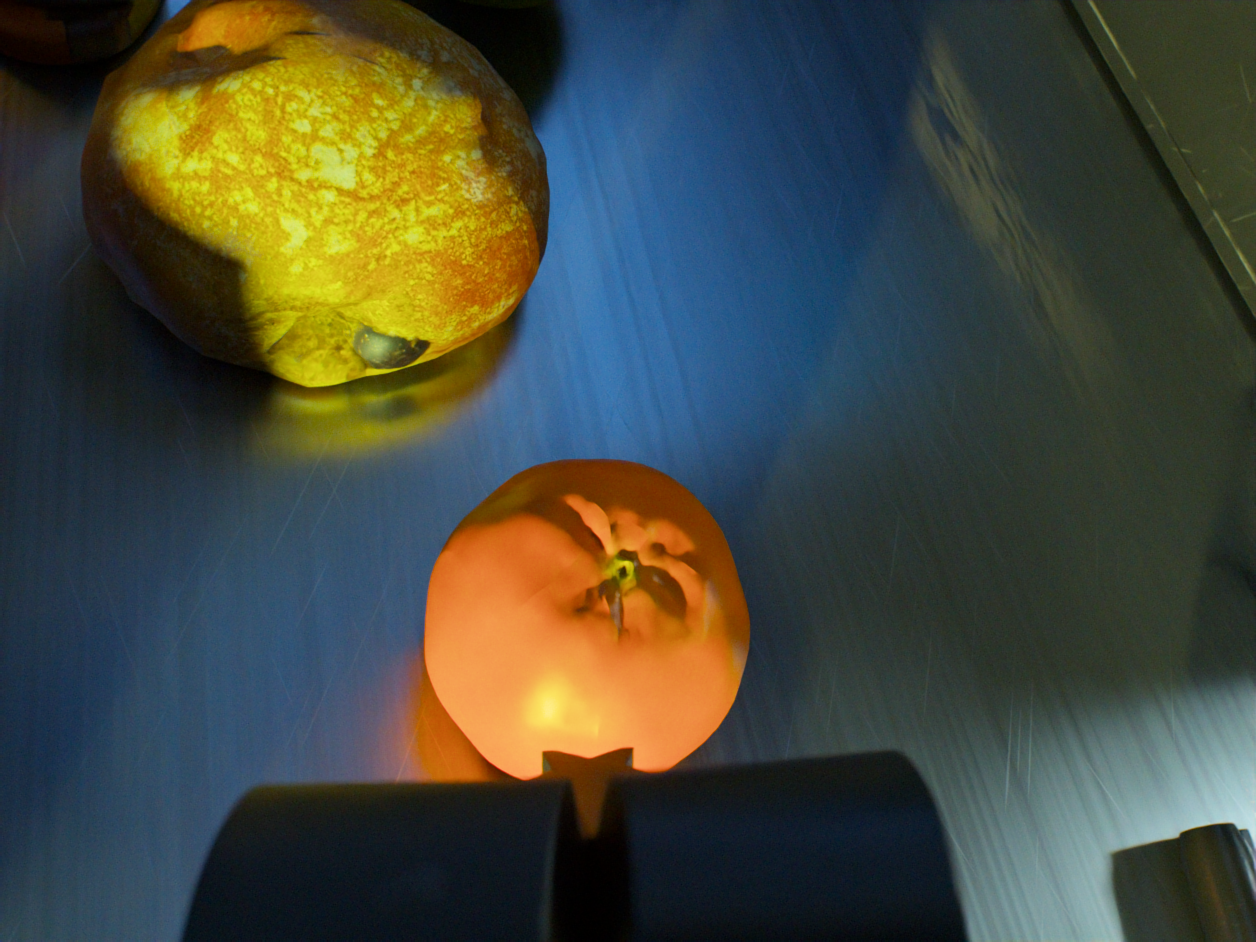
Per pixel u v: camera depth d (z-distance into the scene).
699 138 0.349
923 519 0.297
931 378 0.326
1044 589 0.297
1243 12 0.385
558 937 0.068
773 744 0.249
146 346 0.252
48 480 0.230
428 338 0.257
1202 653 0.303
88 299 0.254
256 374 0.257
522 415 0.274
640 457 0.279
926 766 0.259
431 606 0.210
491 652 0.197
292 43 0.233
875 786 0.071
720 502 0.279
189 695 0.216
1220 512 0.334
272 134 0.225
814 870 0.066
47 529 0.224
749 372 0.305
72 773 0.203
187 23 0.251
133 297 0.251
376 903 0.062
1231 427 0.356
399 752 0.223
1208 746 0.287
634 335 0.299
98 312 0.253
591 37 0.358
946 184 0.376
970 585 0.290
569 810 0.073
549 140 0.328
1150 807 0.272
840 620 0.272
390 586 0.241
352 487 0.250
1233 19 0.388
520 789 0.069
